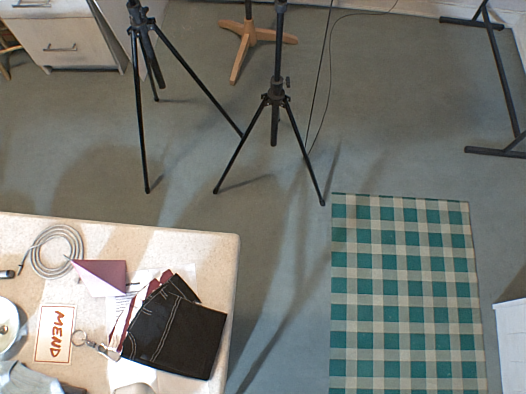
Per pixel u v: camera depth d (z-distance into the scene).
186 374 0.570
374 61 1.776
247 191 1.514
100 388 0.575
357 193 1.508
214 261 0.657
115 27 1.441
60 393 0.546
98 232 0.678
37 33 1.478
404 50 1.807
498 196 1.501
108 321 0.617
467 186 1.519
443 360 1.258
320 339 1.297
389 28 1.867
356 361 1.264
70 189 1.522
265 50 1.800
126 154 1.583
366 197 1.499
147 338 0.593
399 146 1.592
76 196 1.510
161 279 0.642
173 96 1.697
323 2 1.843
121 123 1.644
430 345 1.278
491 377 1.231
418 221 1.460
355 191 1.512
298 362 1.268
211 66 1.763
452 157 1.572
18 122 1.659
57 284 0.640
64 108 1.683
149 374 0.584
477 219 1.462
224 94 1.697
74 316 0.618
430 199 1.494
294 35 1.840
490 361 1.253
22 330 0.608
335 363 1.262
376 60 1.778
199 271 0.651
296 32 1.848
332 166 1.555
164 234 0.676
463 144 1.597
